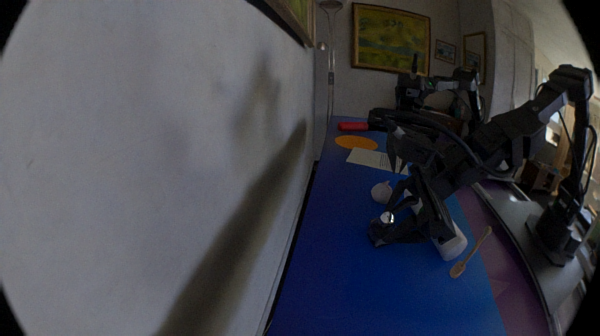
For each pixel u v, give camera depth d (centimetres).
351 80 172.6
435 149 16.3
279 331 16.2
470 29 86.5
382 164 54.9
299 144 118.0
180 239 23.1
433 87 33.3
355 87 175.2
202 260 28.3
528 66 48.5
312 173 196.9
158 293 16.9
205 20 20.8
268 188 64.2
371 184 44.8
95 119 9.5
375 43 144.7
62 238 5.6
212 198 31.7
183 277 22.8
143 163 16.5
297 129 106.8
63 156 6.4
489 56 75.0
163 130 19.1
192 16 17.8
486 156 14.1
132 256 14.1
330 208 37.1
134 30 10.4
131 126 14.1
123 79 11.6
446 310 14.4
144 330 12.2
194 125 25.0
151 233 17.6
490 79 83.1
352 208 36.8
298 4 60.9
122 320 9.6
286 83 73.1
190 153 24.9
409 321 15.0
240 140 40.8
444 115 134.2
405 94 26.5
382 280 21.6
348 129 83.4
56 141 5.5
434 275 20.2
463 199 35.9
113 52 9.1
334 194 41.5
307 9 81.3
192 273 25.2
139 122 15.1
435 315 14.4
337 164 55.2
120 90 11.6
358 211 35.9
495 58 68.1
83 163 8.7
